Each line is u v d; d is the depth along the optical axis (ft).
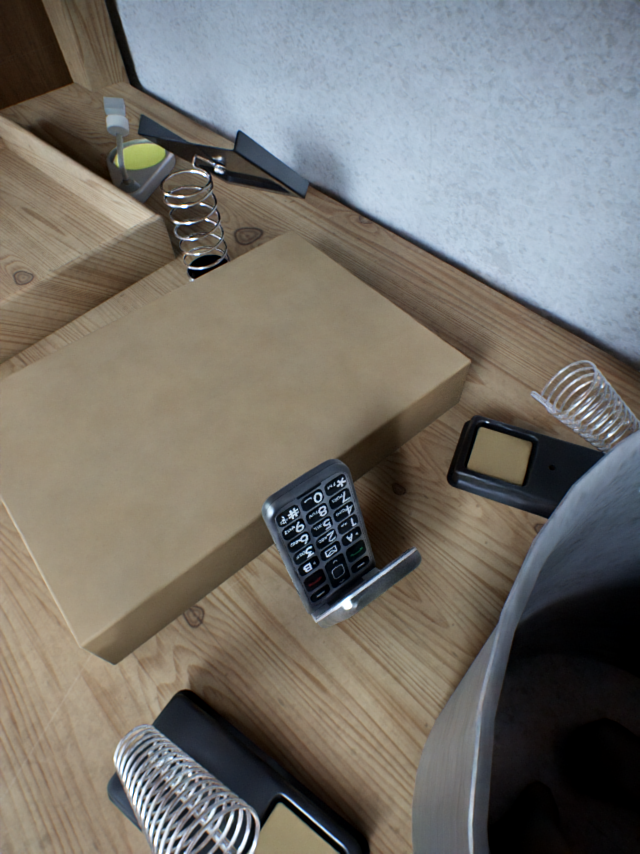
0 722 0.975
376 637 1.041
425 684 0.991
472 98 1.400
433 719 0.958
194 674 1.012
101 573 0.962
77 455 1.110
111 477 1.077
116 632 0.938
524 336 1.492
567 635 0.908
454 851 0.362
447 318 1.541
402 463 1.266
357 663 1.015
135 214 1.679
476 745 0.274
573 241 1.433
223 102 2.209
